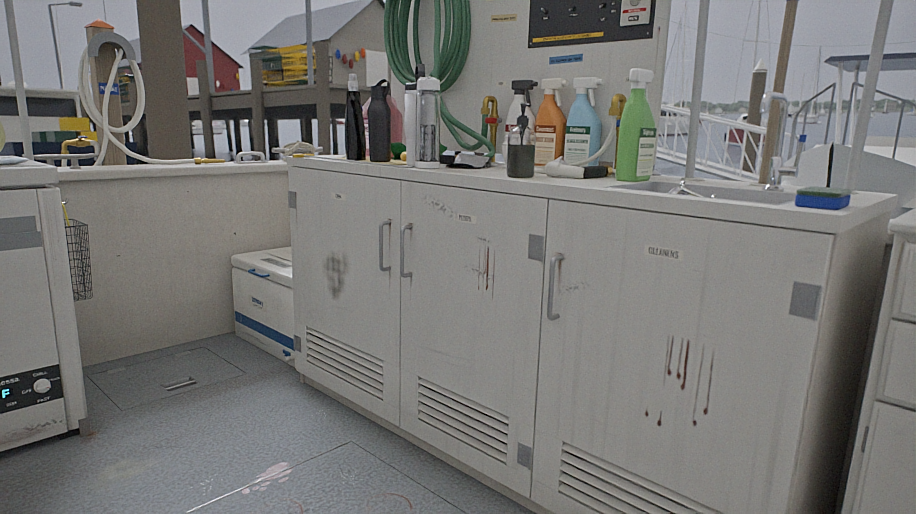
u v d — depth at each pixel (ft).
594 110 5.792
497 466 5.246
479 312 5.126
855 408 4.849
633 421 4.229
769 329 3.504
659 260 3.918
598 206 4.174
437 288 5.452
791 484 3.578
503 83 6.505
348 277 6.406
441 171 5.343
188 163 8.700
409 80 6.993
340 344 6.730
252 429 6.403
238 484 5.438
